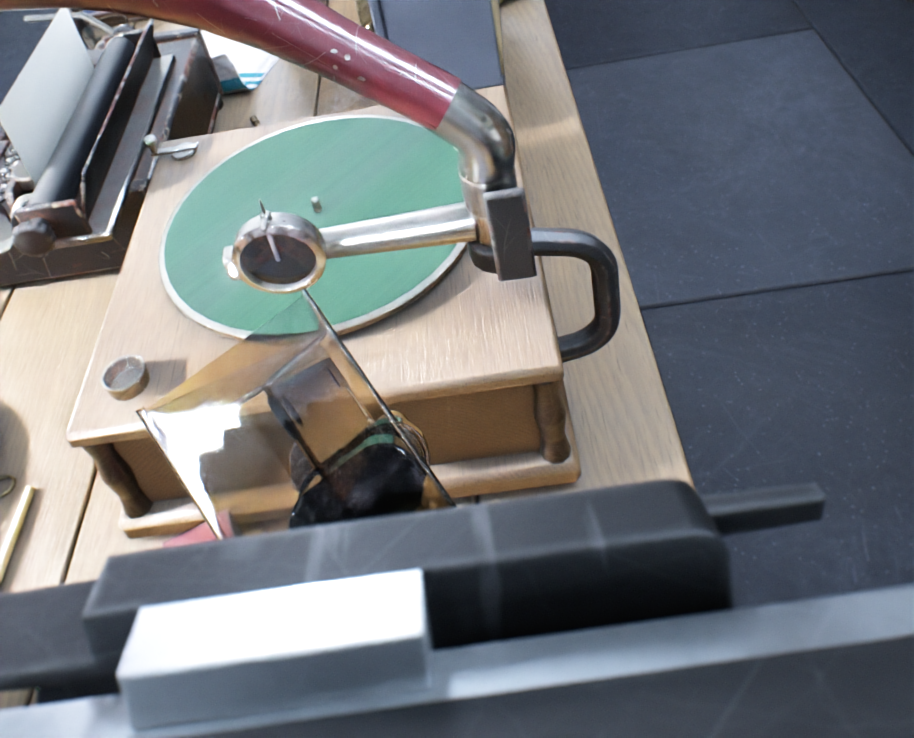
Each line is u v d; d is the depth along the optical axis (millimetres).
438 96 497
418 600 68
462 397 583
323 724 64
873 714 59
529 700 64
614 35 2513
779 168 1960
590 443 652
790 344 1593
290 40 492
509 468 614
